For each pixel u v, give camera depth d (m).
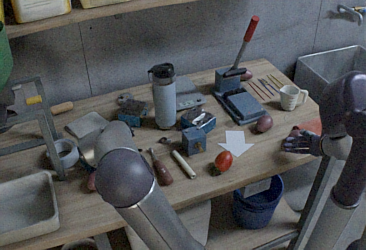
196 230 1.501
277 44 1.723
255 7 1.538
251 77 1.550
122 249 1.628
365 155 0.420
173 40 1.489
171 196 1.077
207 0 1.430
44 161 1.202
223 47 1.611
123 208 0.551
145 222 0.571
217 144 1.253
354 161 0.447
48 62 1.328
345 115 0.431
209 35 1.542
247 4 1.513
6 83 0.953
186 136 1.178
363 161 0.427
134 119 1.314
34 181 1.057
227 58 1.659
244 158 1.195
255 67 1.662
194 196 1.075
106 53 1.406
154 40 1.455
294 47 1.779
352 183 0.458
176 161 1.193
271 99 1.457
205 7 1.447
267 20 1.608
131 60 1.471
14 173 1.156
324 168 1.387
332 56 1.875
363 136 0.407
